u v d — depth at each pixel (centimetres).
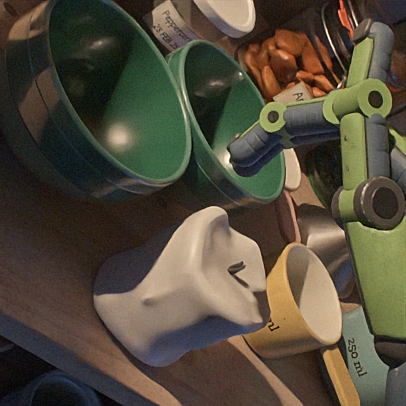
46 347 42.2
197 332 44.2
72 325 43.4
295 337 55.1
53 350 42.4
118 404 78.2
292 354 57.4
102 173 40.2
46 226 44.9
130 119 49.2
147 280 44.4
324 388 63.8
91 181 40.6
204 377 51.3
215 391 51.6
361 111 32.0
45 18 39.7
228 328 43.3
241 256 46.9
